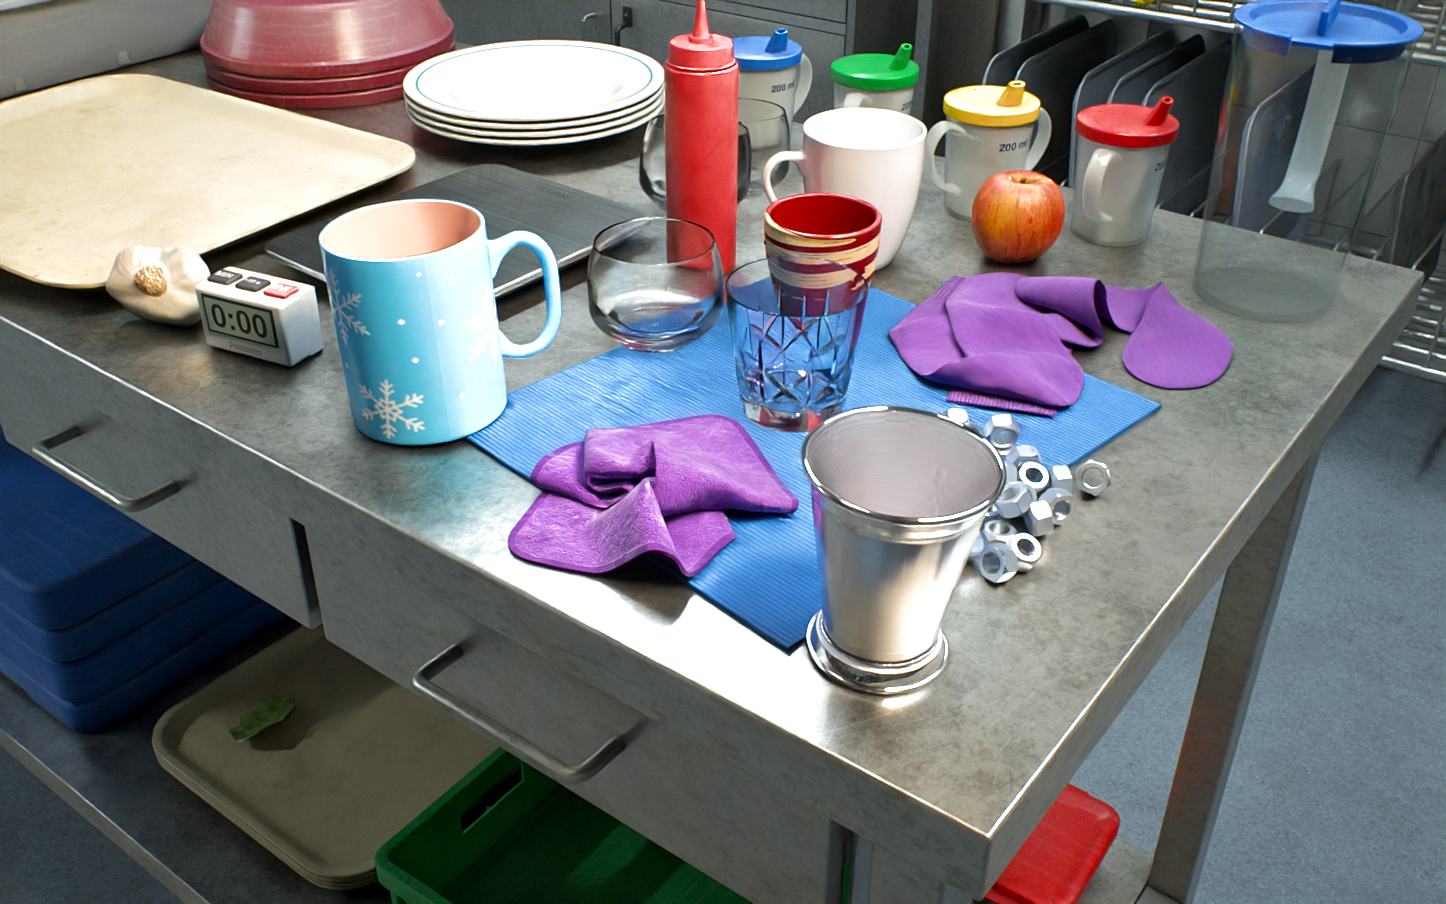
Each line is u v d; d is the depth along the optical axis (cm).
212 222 109.7
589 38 286.8
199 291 89.5
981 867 56.2
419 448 81.0
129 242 106.3
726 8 261.5
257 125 129.7
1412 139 250.6
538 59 137.7
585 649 67.6
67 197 114.5
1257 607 113.9
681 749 71.4
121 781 147.0
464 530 73.8
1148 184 245.1
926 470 63.6
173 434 86.8
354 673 158.3
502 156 124.3
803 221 95.5
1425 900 159.6
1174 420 83.5
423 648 84.3
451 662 80.8
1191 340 90.6
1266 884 161.6
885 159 95.7
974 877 56.6
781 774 61.9
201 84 143.5
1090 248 105.9
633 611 67.8
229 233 107.7
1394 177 255.3
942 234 108.4
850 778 59.0
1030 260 102.7
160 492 95.9
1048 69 256.0
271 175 118.8
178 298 92.8
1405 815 170.8
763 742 61.8
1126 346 90.9
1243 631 115.7
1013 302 96.7
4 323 96.4
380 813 139.9
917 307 96.0
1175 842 130.2
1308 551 218.6
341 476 78.4
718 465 76.2
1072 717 61.2
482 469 79.0
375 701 154.3
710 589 68.8
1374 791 174.3
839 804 60.2
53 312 97.0
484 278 79.0
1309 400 85.5
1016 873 126.9
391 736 149.5
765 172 99.9
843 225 95.3
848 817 60.2
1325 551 218.5
